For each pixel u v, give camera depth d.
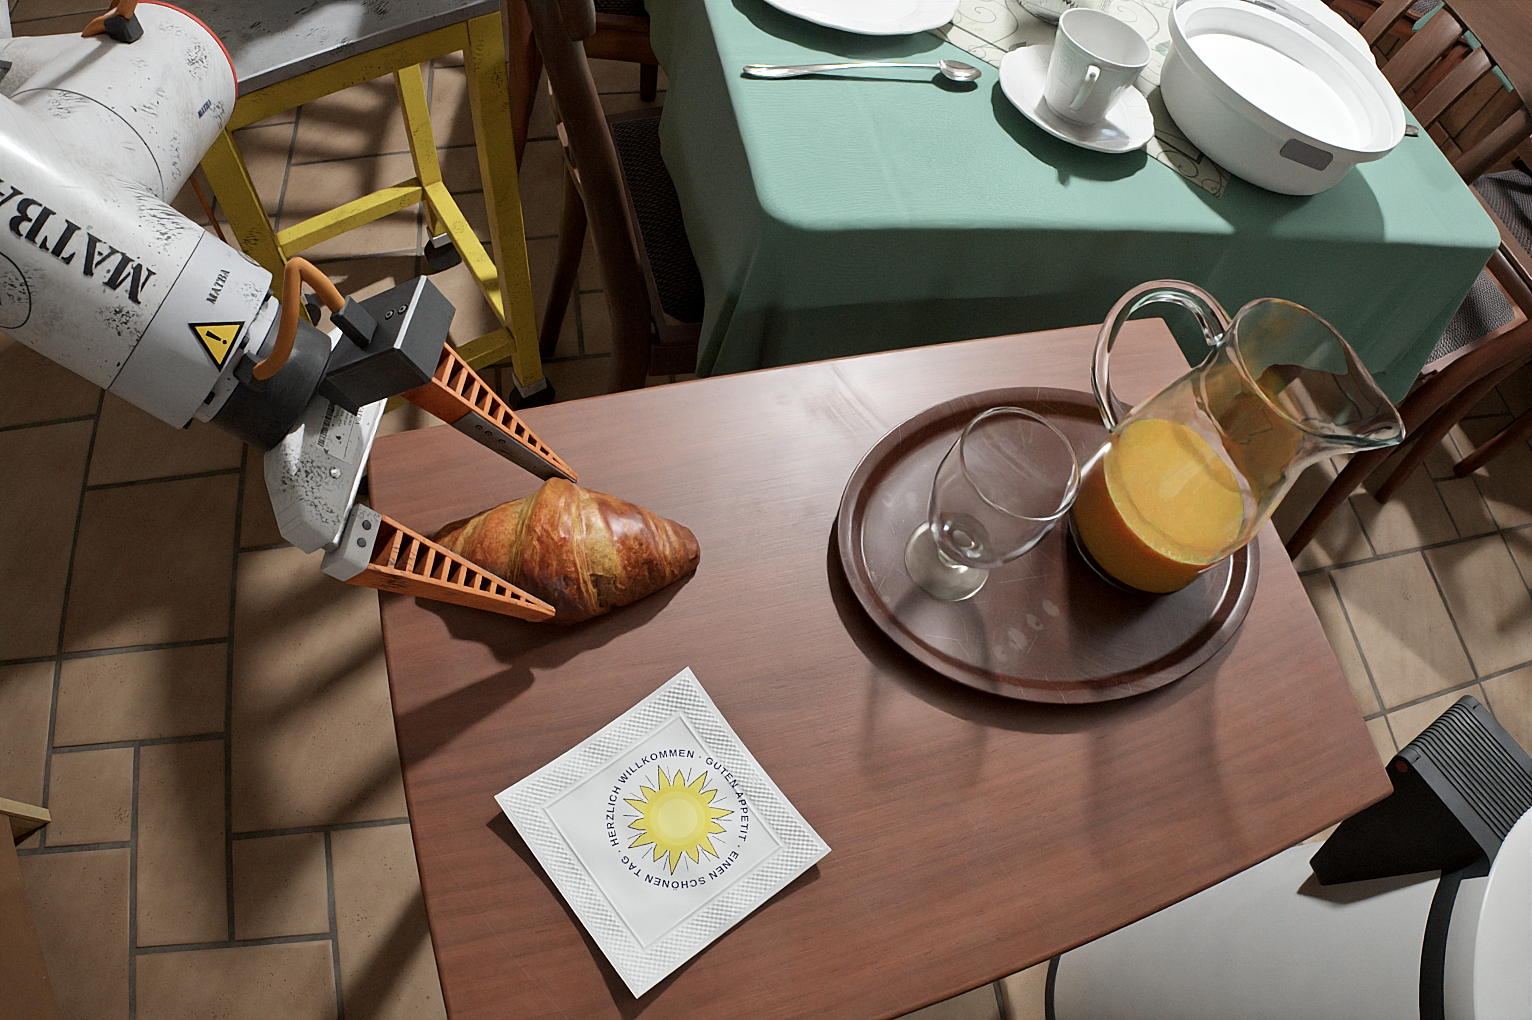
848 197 0.591
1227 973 0.712
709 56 0.689
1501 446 1.466
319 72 0.666
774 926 0.420
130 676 1.061
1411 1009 0.496
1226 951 0.730
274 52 0.643
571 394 1.363
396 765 1.074
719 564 0.506
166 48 0.324
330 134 1.567
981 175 0.624
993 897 0.439
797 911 0.424
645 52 1.165
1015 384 0.596
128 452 1.208
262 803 1.021
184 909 0.943
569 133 0.605
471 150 1.585
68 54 0.295
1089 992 0.946
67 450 1.193
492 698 0.452
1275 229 0.661
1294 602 0.550
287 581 1.161
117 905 0.928
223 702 1.070
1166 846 0.463
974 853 0.449
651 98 1.701
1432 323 0.841
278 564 1.169
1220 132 0.646
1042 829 0.460
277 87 0.652
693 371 0.941
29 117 0.256
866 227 0.584
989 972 0.421
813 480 0.539
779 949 0.415
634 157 0.977
